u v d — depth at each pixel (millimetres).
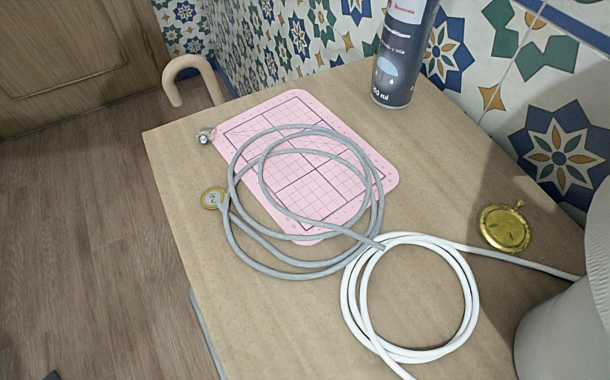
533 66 309
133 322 1157
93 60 1567
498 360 247
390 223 314
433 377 241
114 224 1376
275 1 810
